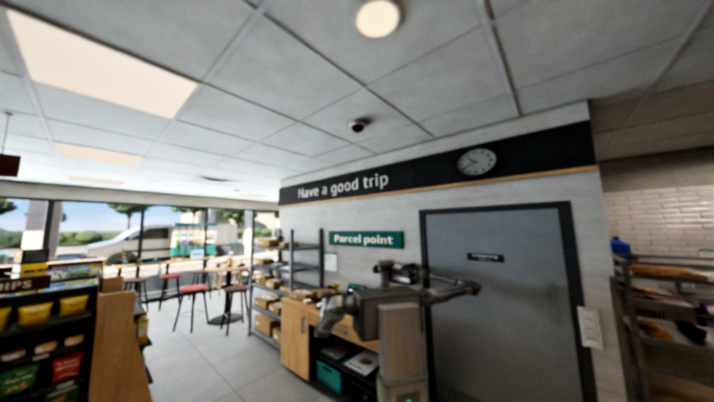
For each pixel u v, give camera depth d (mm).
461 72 1143
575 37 938
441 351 1838
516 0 781
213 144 2071
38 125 1658
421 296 1270
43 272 2472
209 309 4031
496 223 1658
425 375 1095
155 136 1879
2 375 1225
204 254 5137
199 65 1072
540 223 1496
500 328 1594
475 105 1452
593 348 1301
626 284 1271
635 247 2536
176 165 2732
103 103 1382
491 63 1083
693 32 918
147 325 1620
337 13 821
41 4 775
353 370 1773
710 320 1733
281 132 1824
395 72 1133
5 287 1411
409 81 1209
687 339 1222
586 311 1317
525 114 1584
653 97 1391
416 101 1403
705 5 805
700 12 831
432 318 1905
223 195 5201
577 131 1401
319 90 1278
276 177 3438
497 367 1588
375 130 1815
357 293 1269
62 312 1460
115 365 1457
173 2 774
